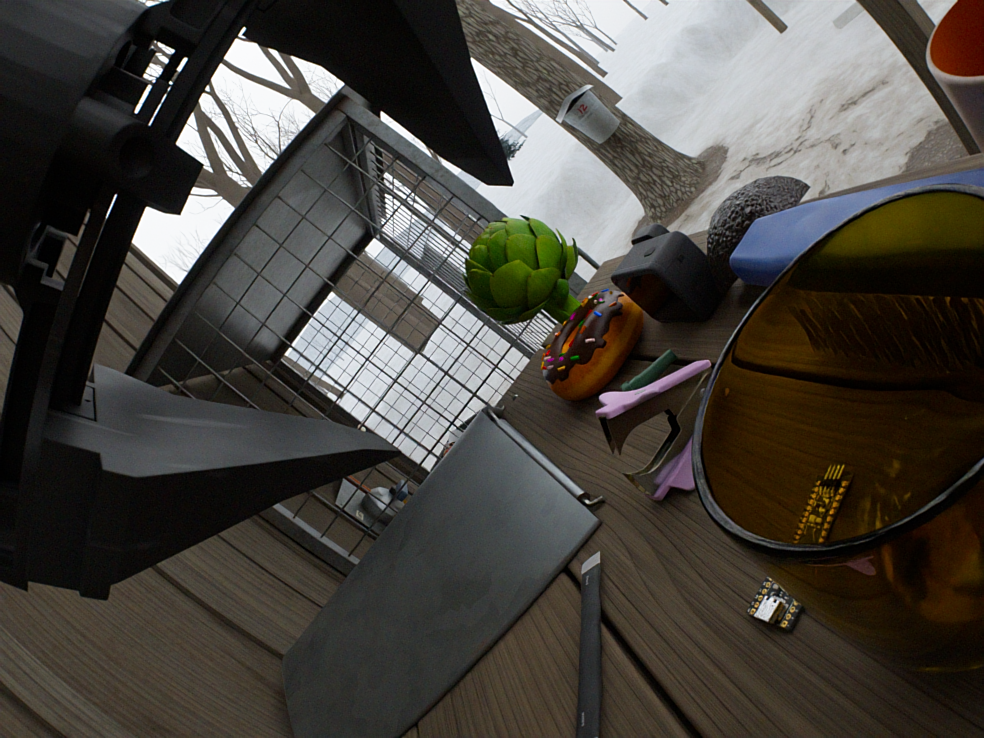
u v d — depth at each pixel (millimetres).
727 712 126
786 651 125
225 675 383
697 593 177
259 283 1006
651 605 193
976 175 86
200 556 526
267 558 639
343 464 118
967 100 83
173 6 73
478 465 380
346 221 1332
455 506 370
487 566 308
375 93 117
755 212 247
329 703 328
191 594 446
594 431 355
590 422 371
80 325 79
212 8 81
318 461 110
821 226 147
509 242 481
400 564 375
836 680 103
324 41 102
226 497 89
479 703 235
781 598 139
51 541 66
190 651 377
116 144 58
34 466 63
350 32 95
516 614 267
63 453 66
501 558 304
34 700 197
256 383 1375
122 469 70
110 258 80
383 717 283
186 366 899
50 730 192
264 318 1245
